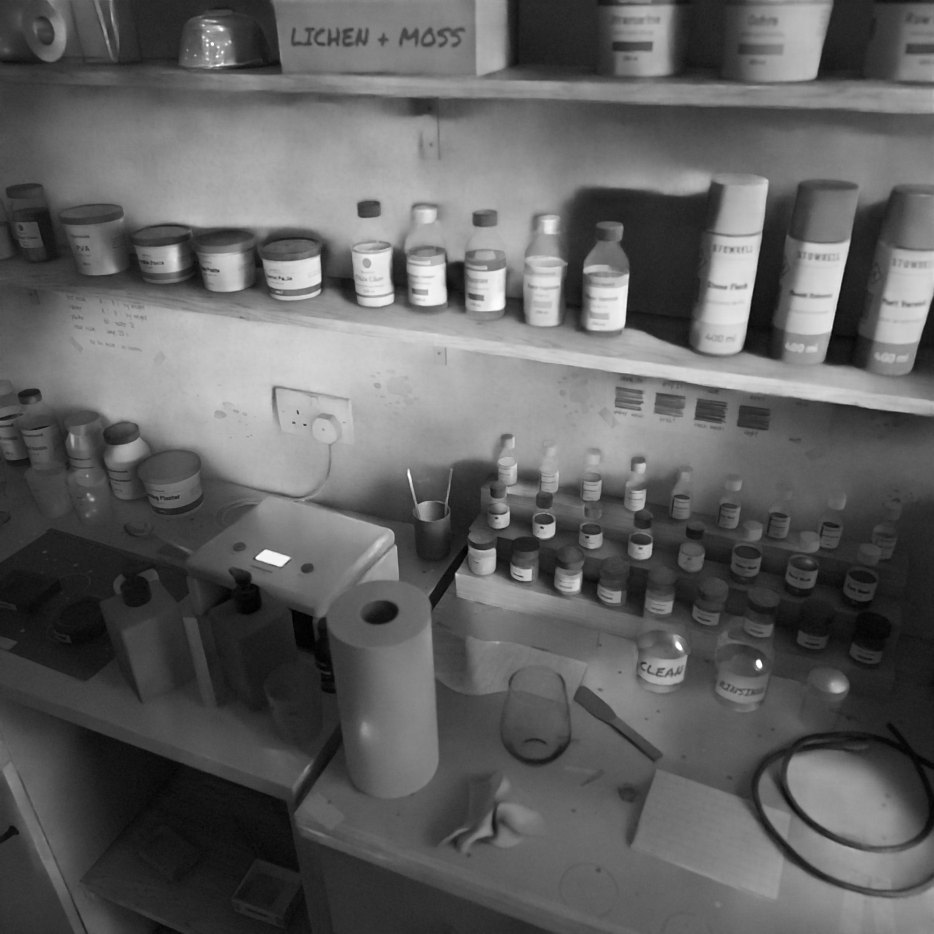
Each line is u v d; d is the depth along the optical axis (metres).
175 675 1.104
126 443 1.479
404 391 1.341
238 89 0.978
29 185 1.346
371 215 1.102
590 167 1.062
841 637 1.108
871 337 0.922
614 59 0.872
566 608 1.199
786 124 0.956
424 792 0.965
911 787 0.959
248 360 1.435
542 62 1.025
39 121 1.363
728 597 1.146
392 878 0.975
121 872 1.499
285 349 1.393
